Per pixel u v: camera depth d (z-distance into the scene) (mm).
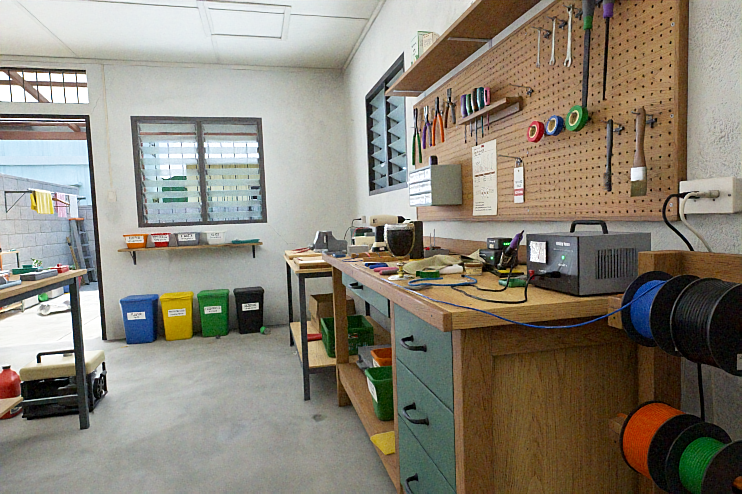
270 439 2299
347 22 3673
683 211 932
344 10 3460
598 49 1269
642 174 1095
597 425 1110
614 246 1034
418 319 1219
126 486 1939
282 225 4768
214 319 4385
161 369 3474
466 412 977
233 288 4690
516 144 1686
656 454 856
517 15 1648
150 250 4489
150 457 2170
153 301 4305
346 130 4851
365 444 2212
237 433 2378
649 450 852
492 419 993
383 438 1730
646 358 976
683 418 866
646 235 1052
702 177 1019
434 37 2118
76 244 8894
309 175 4804
